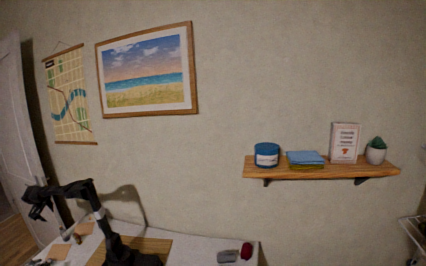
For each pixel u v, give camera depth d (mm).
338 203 773
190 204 942
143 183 974
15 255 1351
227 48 711
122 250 747
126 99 841
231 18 675
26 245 1531
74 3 790
